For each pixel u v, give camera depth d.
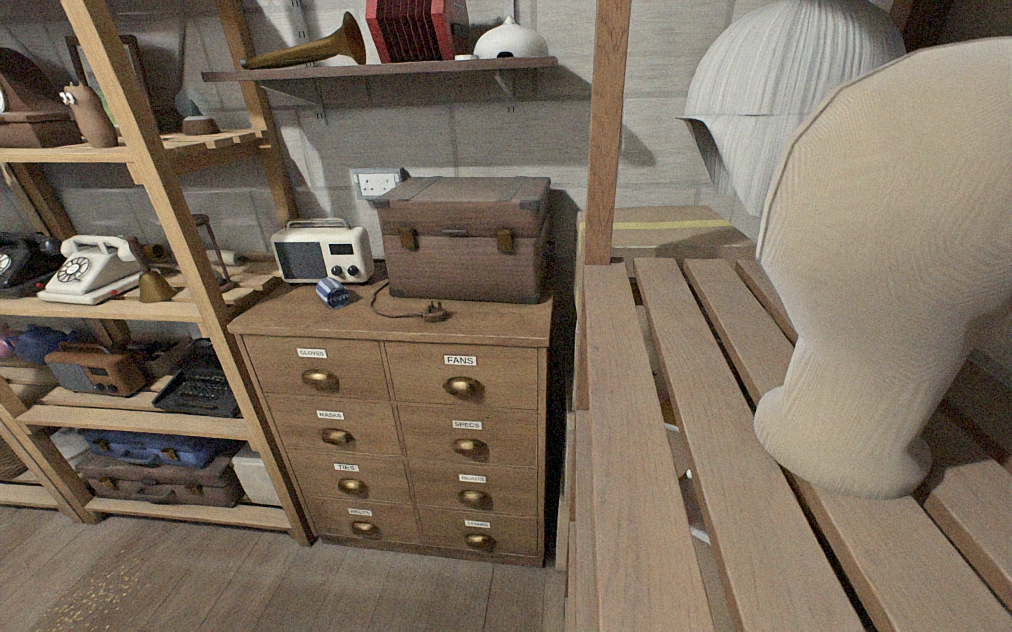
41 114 1.002
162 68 1.256
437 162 1.284
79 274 1.187
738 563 0.305
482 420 1.149
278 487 1.408
